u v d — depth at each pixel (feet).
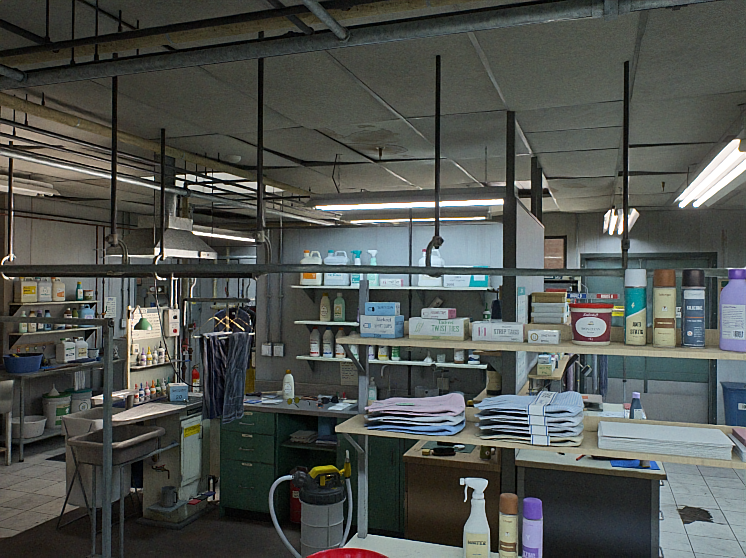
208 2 6.985
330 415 15.154
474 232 15.908
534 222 14.519
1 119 9.991
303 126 12.416
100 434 14.278
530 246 13.681
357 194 14.902
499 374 12.081
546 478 11.034
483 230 15.834
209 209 27.414
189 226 15.908
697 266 26.126
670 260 26.464
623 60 8.710
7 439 20.639
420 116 11.848
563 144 13.856
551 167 16.665
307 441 15.824
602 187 19.912
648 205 24.782
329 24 5.211
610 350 6.092
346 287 16.107
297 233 17.538
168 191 14.829
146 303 38.585
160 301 38.247
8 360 21.503
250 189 17.167
